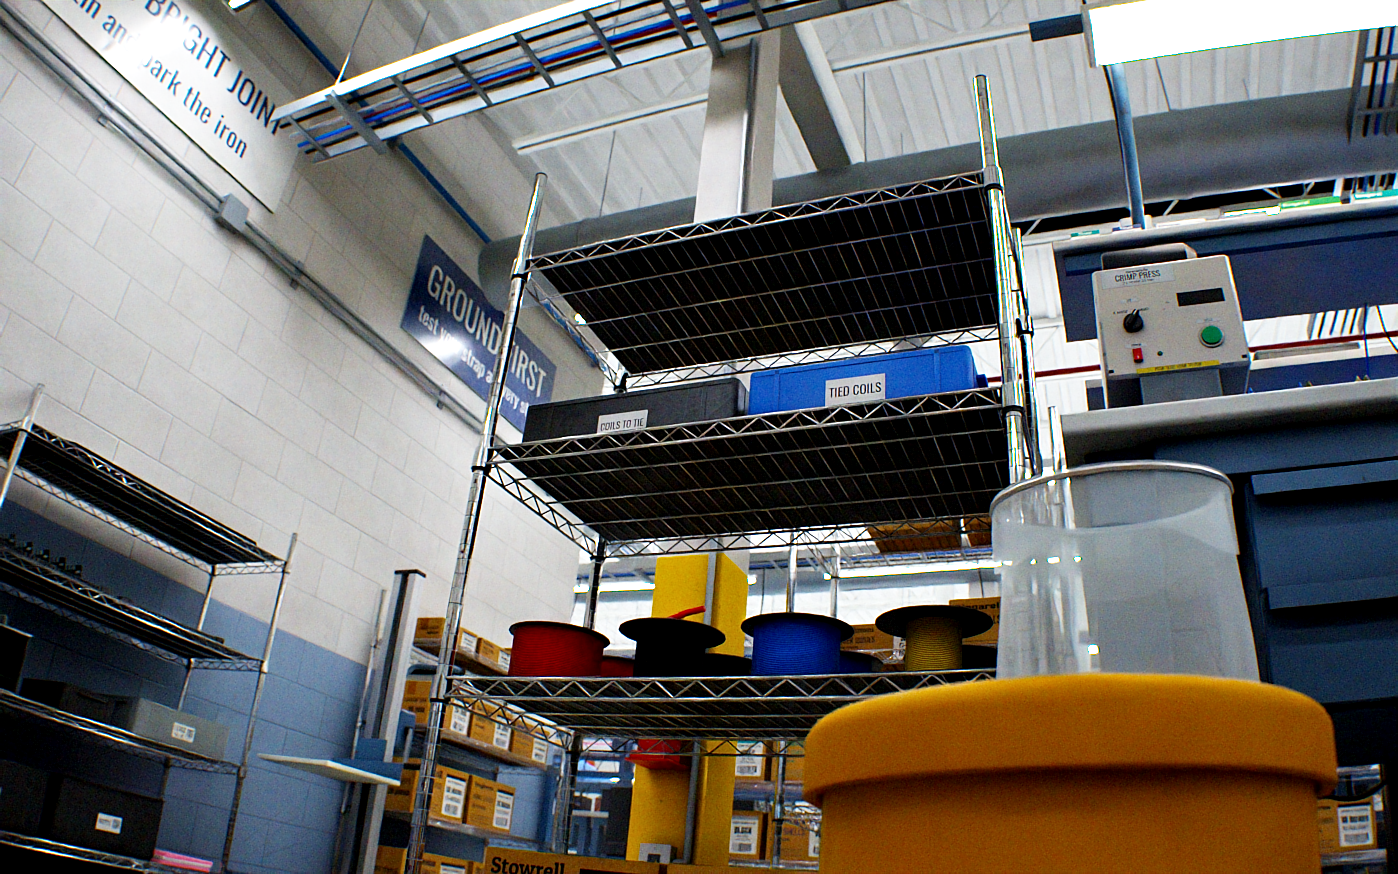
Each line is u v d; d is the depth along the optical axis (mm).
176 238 3789
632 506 1868
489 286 5334
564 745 1858
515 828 5598
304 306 4479
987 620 1349
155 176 3696
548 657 1530
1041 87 5267
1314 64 4788
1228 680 489
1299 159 3791
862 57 4619
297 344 4417
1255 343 7220
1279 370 2117
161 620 3038
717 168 3347
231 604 3900
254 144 4215
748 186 3251
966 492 1671
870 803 555
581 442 1648
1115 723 475
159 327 3684
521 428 6133
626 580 8619
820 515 1836
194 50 3889
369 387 4867
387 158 5137
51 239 3227
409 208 5289
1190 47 1964
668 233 1769
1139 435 1170
